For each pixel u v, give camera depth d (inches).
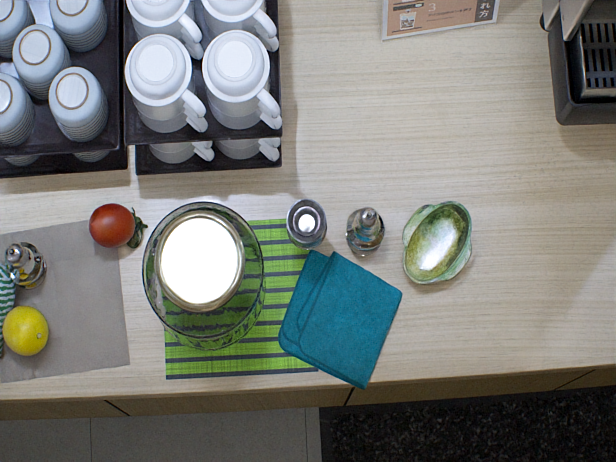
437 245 68.64
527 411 100.16
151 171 68.95
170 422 99.73
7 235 68.59
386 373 67.61
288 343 67.66
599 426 99.98
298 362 67.57
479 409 100.16
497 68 70.81
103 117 64.75
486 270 68.71
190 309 59.59
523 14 71.44
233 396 83.94
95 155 68.23
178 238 60.14
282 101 70.24
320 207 64.10
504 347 67.96
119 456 99.15
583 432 99.91
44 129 65.76
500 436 99.71
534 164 69.83
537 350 67.95
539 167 69.81
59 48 63.31
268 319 67.96
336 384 67.50
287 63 70.64
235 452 99.39
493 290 68.51
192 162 69.34
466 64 70.82
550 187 69.61
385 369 67.65
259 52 59.43
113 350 67.53
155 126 63.19
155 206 69.05
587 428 99.97
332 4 71.33
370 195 69.35
